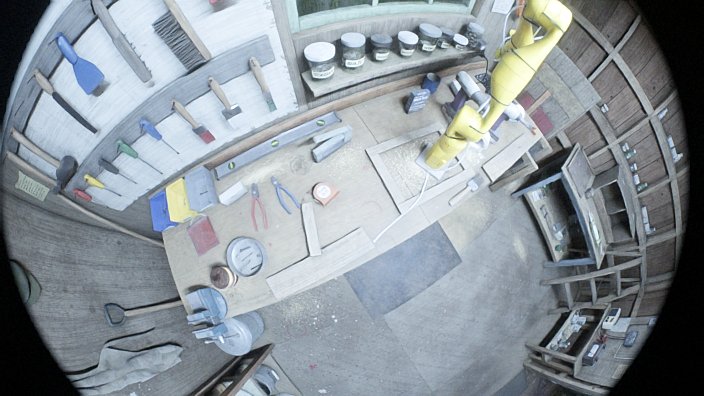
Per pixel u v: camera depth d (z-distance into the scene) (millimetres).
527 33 289
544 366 709
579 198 878
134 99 332
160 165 591
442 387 1007
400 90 961
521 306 1249
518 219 1576
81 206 372
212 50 381
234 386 567
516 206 1625
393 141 829
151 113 393
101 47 153
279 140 836
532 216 1580
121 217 651
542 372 632
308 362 1164
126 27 172
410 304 1354
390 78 876
